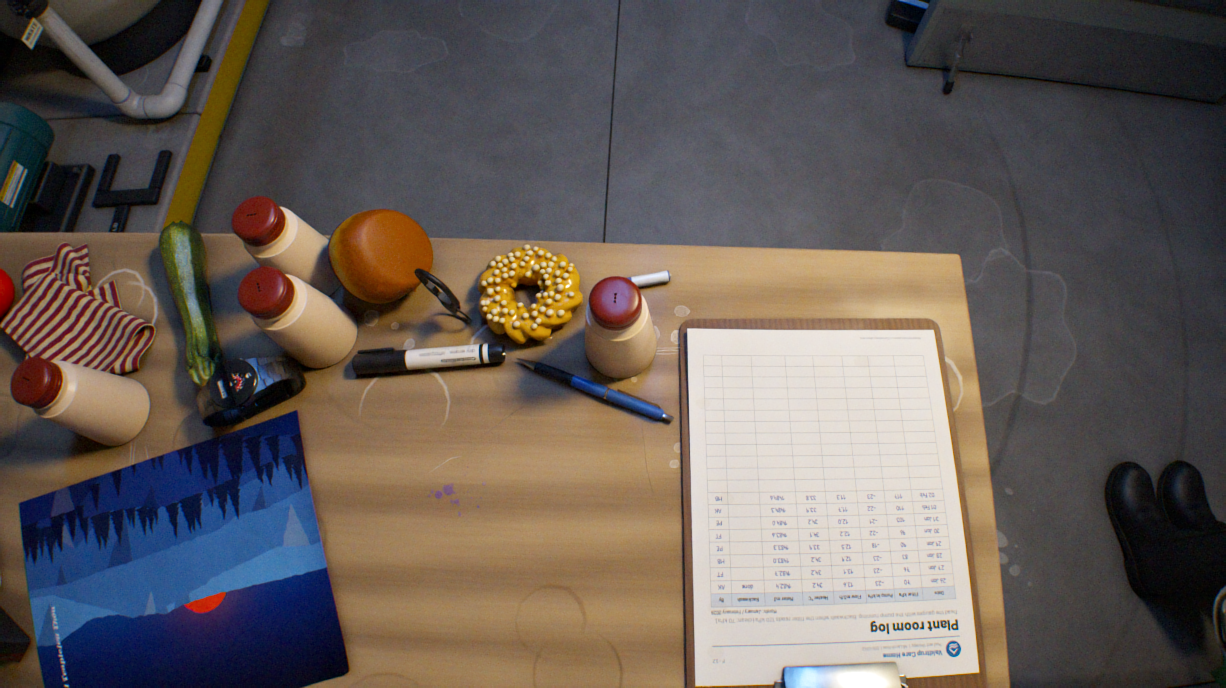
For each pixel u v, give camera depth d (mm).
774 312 586
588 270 599
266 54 1819
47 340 547
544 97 1765
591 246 607
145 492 519
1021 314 1556
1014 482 1412
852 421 548
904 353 570
